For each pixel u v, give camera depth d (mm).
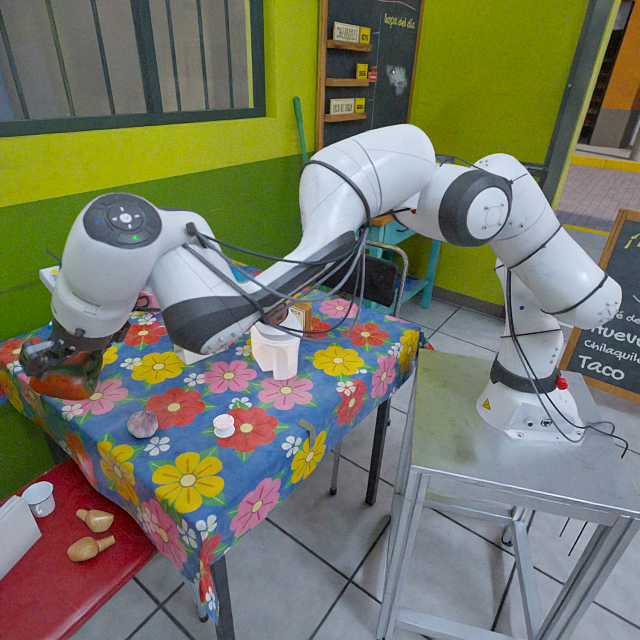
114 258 420
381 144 549
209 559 714
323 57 1796
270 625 1230
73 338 538
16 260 1145
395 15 2126
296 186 1975
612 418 2036
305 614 1258
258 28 1597
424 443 903
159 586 1312
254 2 1561
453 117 2557
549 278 735
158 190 1416
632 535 804
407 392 2151
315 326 1212
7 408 1249
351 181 532
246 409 908
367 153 543
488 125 2463
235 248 489
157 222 442
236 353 1085
